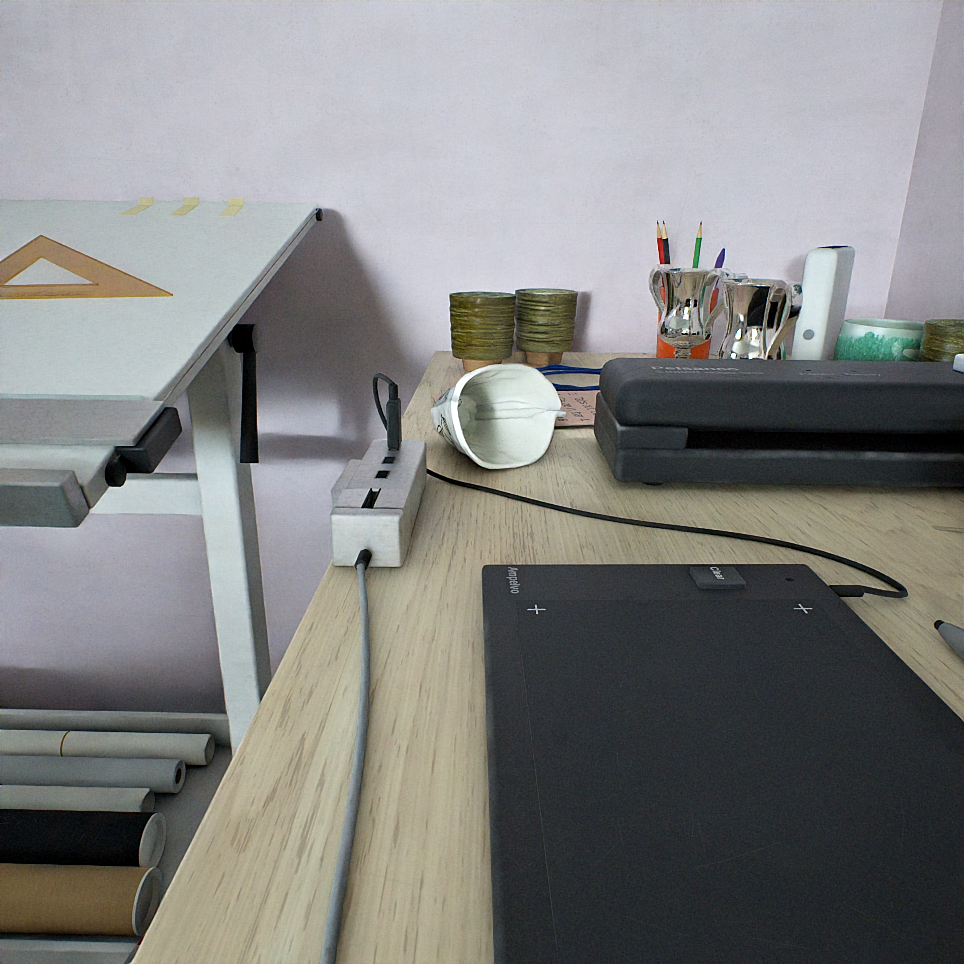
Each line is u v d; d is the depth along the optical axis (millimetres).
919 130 963
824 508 471
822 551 401
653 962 168
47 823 867
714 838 202
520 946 172
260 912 191
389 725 262
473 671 295
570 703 259
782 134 969
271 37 944
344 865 201
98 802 936
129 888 786
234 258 761
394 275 1038
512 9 928
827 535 430
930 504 480
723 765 229
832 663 284
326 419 1110
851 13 922
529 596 335
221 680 1268
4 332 599
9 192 1012
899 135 966
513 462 542
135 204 942
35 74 963
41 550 1193
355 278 1041
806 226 1006
